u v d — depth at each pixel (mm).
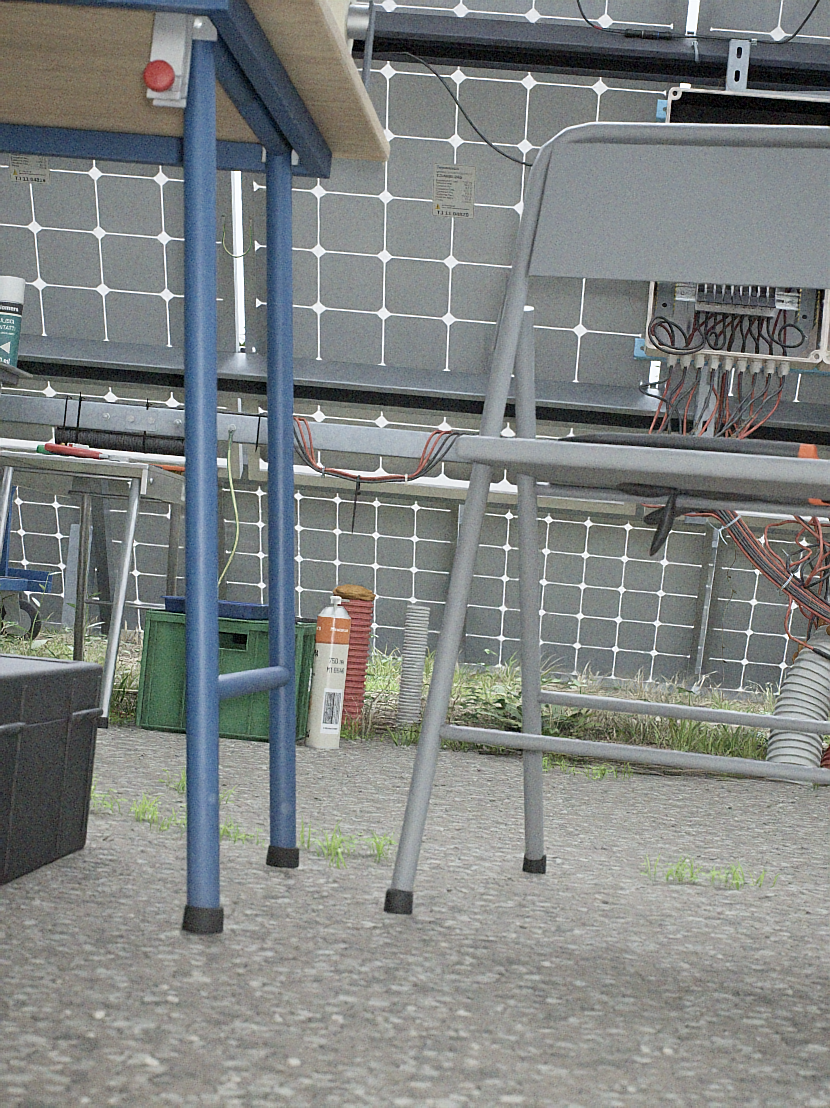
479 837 2804
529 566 2361
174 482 4427
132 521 4165
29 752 2040
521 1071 1409
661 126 2259
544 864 2483
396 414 5537
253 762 3635
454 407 5394
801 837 3234
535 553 2360
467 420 5522
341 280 5322
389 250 5255
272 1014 1518
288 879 2226
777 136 2217
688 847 2931
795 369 4631
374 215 5203
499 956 1865
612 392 5332
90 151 2458
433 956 1832
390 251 5256
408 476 4749
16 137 2466
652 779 4129
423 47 4873
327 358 5462
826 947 2108
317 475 5671
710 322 4633
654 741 4751
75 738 2221
